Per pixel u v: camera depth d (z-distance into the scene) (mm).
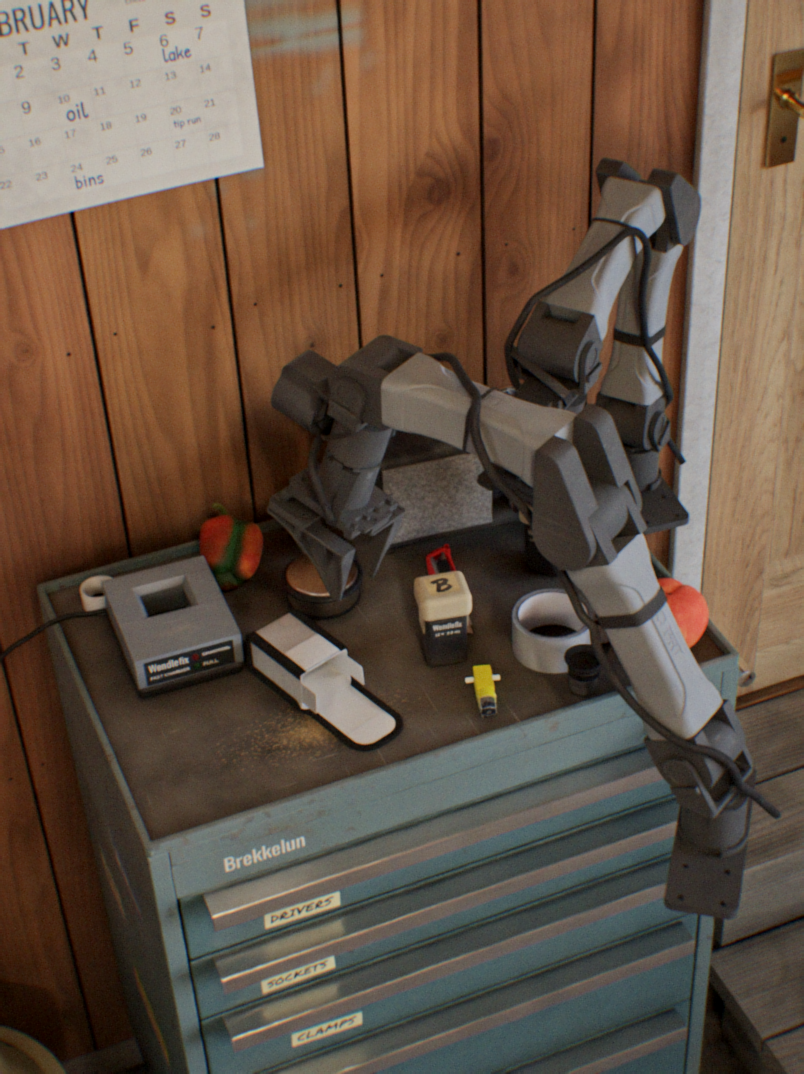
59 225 1925
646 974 2294
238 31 1877
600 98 2102
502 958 2154
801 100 2182
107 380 2057
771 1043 2547
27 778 2352
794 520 2661
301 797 1861
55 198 1902
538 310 1924
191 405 2121
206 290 2041
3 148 1849
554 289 1925
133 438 2116
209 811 1864
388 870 1927
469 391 1664
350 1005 2034
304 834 1894
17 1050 2334
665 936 2237
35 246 1928
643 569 1675
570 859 2040
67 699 2171
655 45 2090
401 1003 2127
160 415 2112
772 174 2267
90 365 2037
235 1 1858
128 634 1994
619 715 1984
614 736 2001
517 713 1961
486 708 1946
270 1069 2102
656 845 2146
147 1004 2291
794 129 2234
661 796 2096
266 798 1876
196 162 1943
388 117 2007
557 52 2043
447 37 1979
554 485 1610
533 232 2172
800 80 2195
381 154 2030
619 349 2133
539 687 1992
